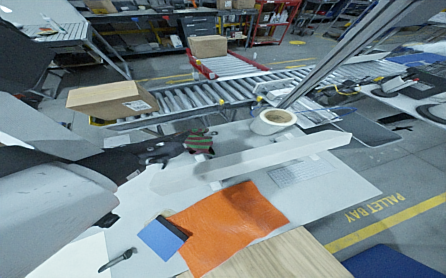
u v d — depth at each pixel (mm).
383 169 1148
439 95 728
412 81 668
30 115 66
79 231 60
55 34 1230
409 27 4294
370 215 928
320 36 3634
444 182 1078
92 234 264
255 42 2940
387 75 1000
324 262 356
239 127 449
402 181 1082
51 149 72
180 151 131
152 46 2509
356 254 798
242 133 433
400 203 977
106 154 95
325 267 350
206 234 261
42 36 1190
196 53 1194
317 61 2581
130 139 1348
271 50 2949
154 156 114
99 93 585
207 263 234
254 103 830
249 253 367
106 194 68
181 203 300
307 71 1054
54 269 232
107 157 92
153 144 134
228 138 419
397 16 141
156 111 761
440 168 1156
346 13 3027
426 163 1186
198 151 331
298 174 344
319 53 2845
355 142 734
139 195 310
